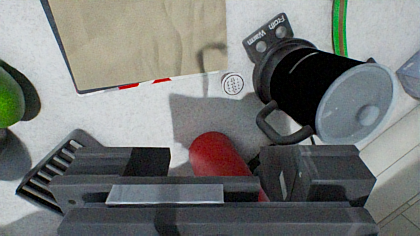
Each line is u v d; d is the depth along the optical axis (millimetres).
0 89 262
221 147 361
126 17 302
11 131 328
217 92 380
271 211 78
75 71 313
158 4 305
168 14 312
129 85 340
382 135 513
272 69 334
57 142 351
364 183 94
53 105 328
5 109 267
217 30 335
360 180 93
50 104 326
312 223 74
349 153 104
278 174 141
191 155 392
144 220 76
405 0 394
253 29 352
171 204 82
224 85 346
